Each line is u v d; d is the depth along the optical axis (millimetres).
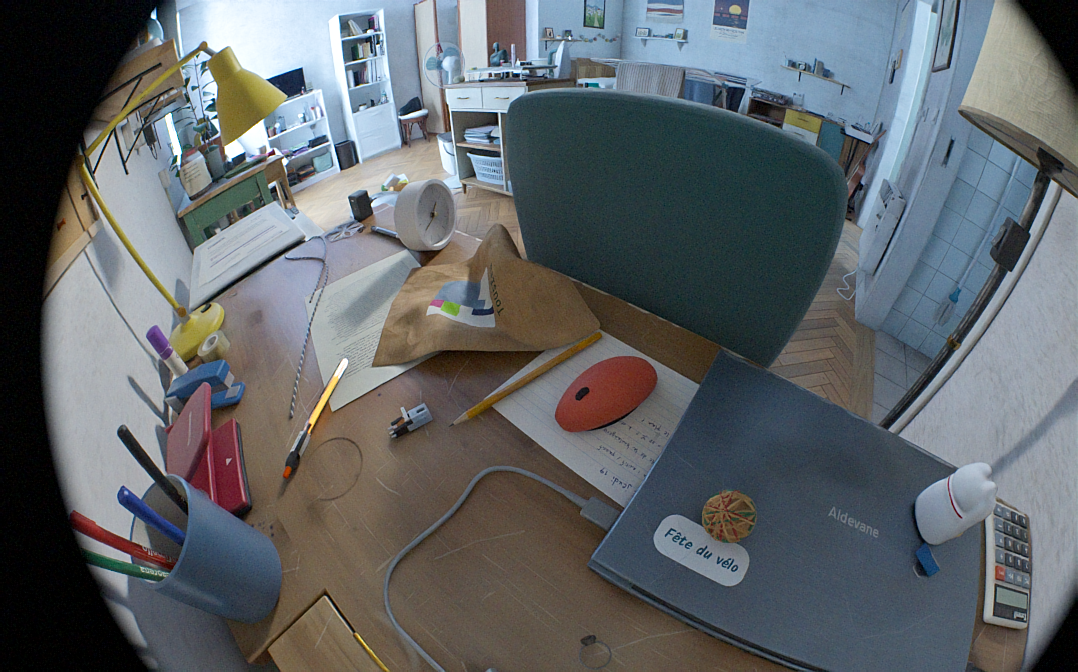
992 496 131
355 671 137
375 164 3405
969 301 1128
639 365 299
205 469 190
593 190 369
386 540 209
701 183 291
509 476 255
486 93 1823
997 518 178
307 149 2983
